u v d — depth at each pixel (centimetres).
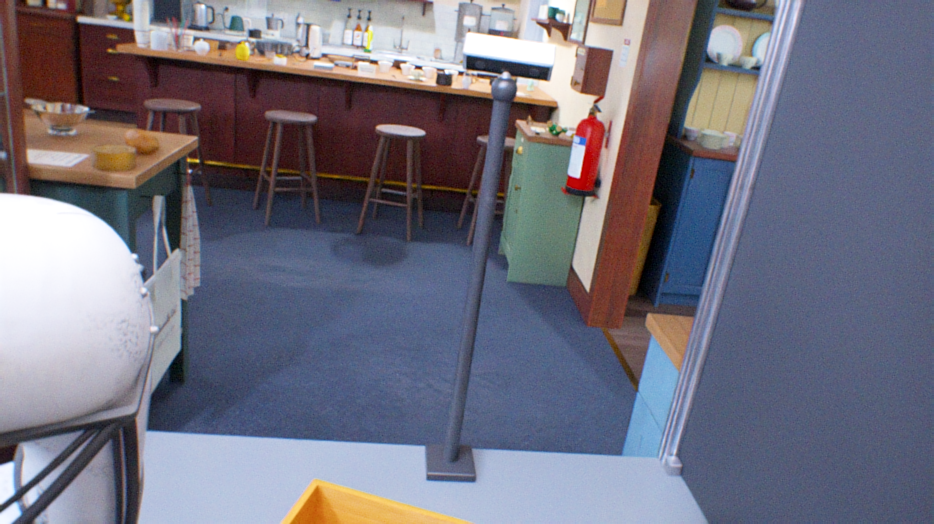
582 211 376.3
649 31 294.2
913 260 53.4
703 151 347.6
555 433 250.2
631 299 385.6
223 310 306.0
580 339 327.7
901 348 53.8
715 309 82.7
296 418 237.3
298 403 246.0
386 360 283.7
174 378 247.2
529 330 329.5
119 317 22.0
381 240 422.0
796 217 69.2
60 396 21.1
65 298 20.5
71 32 606.1
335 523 67.8
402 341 301.4
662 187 385.0
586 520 78.6
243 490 75.6
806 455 64.2
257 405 241.4
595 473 87.1
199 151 423.2
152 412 229.3
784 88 73.4
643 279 400.2
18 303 19.6
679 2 290.9
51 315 20.2
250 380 255.8
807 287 66.4
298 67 435.3
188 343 274.9
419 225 455.9
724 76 380.7
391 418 245.1
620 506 81.7
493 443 239.2
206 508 72.3
